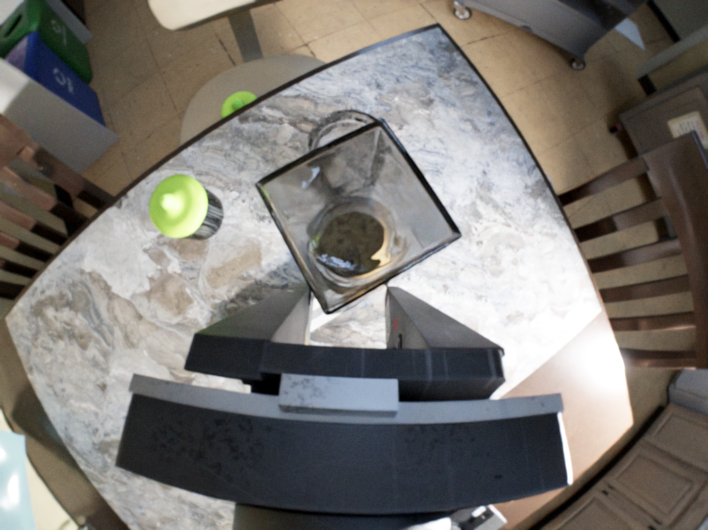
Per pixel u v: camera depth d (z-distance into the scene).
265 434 0.059
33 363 0.420
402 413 0.064
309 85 0.460
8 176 0.321
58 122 0.791
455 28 1.266
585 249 1.302
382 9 1.242
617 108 1.334
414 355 0.067
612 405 0.502
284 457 0.056
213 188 0.450
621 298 0.531
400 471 0.055
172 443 0.055
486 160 0.478
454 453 0.057
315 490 0.052
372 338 0.465
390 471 0.055
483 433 0.060
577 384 0.494
